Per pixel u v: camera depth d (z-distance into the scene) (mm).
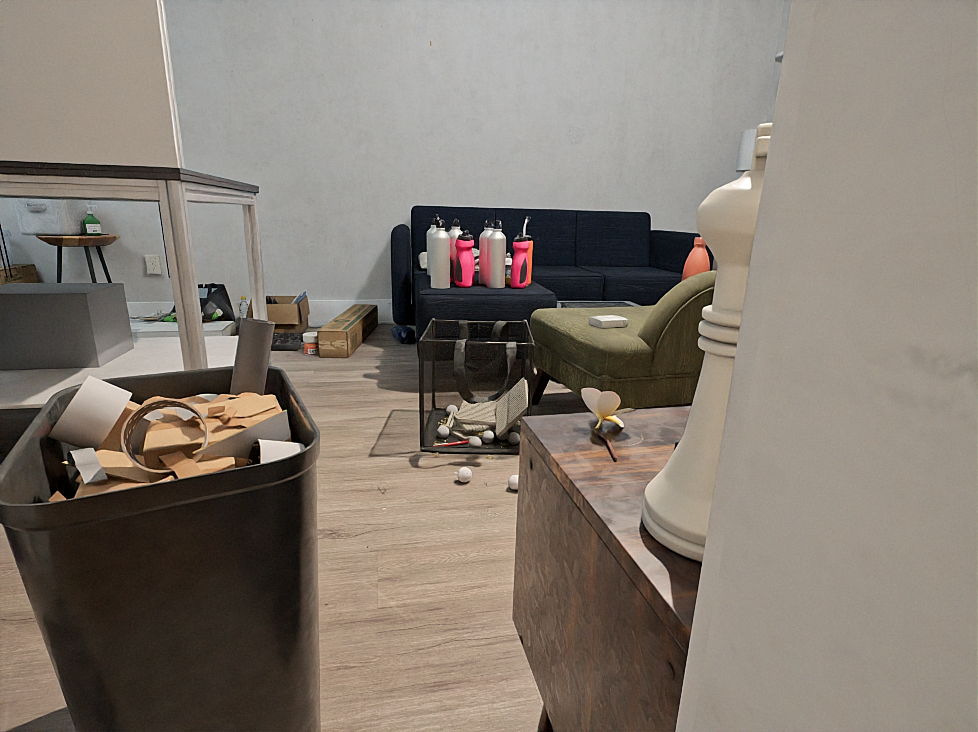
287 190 3315
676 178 3890
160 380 792
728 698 196
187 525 506
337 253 3486
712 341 398
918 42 120
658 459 583
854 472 141
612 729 458
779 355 165
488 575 1122
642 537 439
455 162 3501
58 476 640
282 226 3365
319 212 3392
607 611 459
